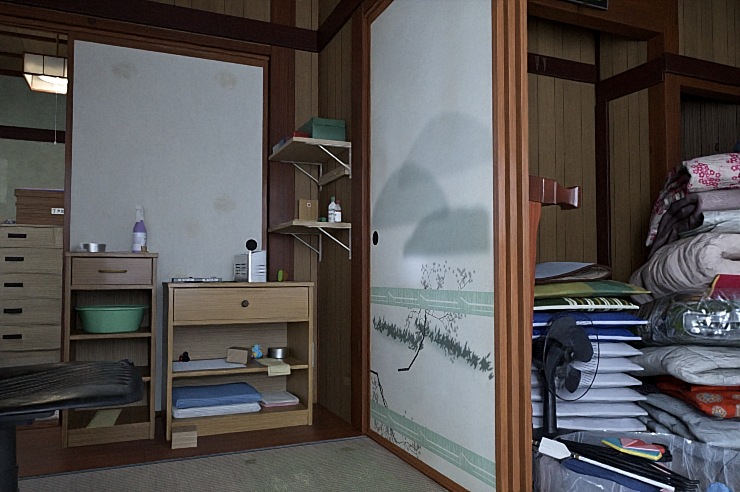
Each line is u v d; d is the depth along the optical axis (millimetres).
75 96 2522
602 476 1411
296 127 2885
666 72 3227
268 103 2871
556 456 1546
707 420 1985
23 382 1104
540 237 3474
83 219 2515
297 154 2668
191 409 2310
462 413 1678
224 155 2770
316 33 2925
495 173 1544
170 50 2688
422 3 1953
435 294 1836
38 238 4487
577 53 3649
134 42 2626
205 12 2706
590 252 3627
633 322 2311
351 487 1732
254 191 2821
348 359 2496
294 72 2884
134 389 984
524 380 1525
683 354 2057
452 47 1766
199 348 2638
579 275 2512
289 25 2883
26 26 2481
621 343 2393
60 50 4397
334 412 2651
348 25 2566
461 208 1702
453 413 1724
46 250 4505
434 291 1843
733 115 3747
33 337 4447
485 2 1606
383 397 2191
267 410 2431
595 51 3699
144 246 2373
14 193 4448
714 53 3422
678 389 2220
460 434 1686
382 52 2256
